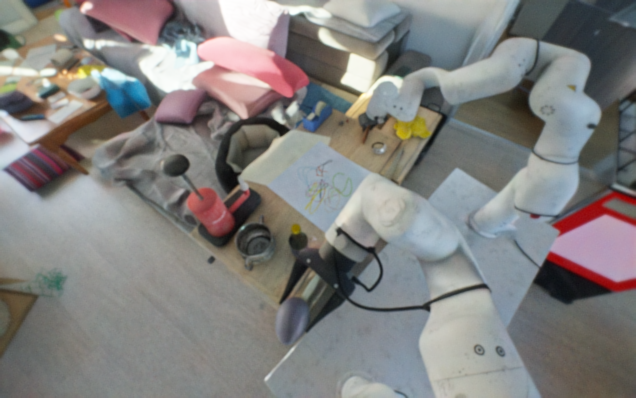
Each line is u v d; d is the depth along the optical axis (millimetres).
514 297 843
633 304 1506
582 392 1296
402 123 1470
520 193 725
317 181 937
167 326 1472
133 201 1907
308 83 1862
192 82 1769
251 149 1525
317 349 773
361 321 811
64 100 1808
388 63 2031
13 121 1714
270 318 1488
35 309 1526
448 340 235
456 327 239
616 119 1074
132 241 1743
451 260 355
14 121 1713
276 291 741
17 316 1397
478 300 291
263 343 1423
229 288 1577
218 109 1736
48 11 3460
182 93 1654
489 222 908
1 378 1352
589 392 1296
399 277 880
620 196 912
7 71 2006
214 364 1375
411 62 1846
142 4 2128
